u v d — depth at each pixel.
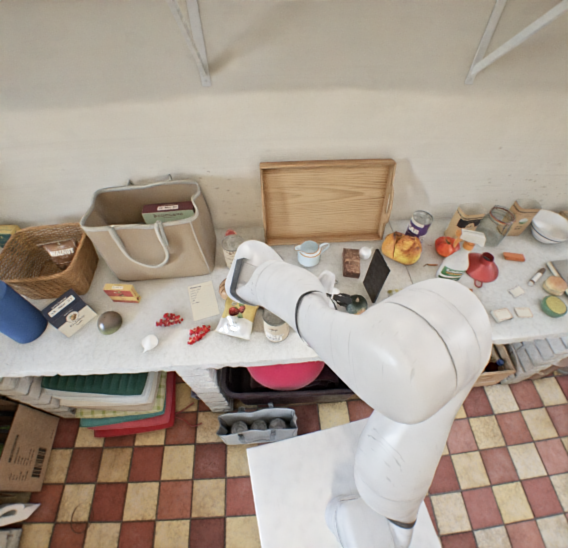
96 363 0.877
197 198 0.932
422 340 0.195
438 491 1.312
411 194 1.140
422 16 0.681
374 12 0.672
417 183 1.099
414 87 0.819
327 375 1.297
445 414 0.274
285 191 1.049
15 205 1.024
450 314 0.211
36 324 0.901
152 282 1.053
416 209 1.204
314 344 0.287
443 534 1.217
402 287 1.044
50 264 1.093
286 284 0.350
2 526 1.204
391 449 0.304
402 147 0.974
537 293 1.030
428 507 1.276
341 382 1.425
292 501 0.716
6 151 0.861
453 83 0.814
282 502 0.715
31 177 0.943
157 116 0.833
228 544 1.200
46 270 1.083
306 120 0.882
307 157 0.984
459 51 0.747
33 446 1.287
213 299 1.012
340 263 1.106
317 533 0.677
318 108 0.855
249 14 0.660
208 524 1.241
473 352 0.206
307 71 0.771
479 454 1.399
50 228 1.015
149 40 0.682
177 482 1.334
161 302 1.005
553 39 0.726
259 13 0.660
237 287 0.459
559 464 1.359
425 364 0.188
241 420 1.399
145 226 0.844
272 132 0.904
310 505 0.711
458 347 0.201
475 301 0.224
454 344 0.200
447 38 0.722
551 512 1.246
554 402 1.535
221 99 0.813
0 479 1.096
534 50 0.747
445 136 0.949
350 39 0.716
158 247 0.915
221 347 0.913
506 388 1.586
